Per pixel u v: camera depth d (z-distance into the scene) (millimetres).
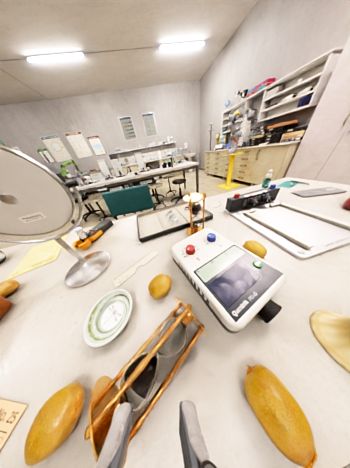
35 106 3582
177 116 4555
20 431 140
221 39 2682
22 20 1714
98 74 2993
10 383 175
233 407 130
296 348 158
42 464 122
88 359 183
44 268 384
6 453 130
